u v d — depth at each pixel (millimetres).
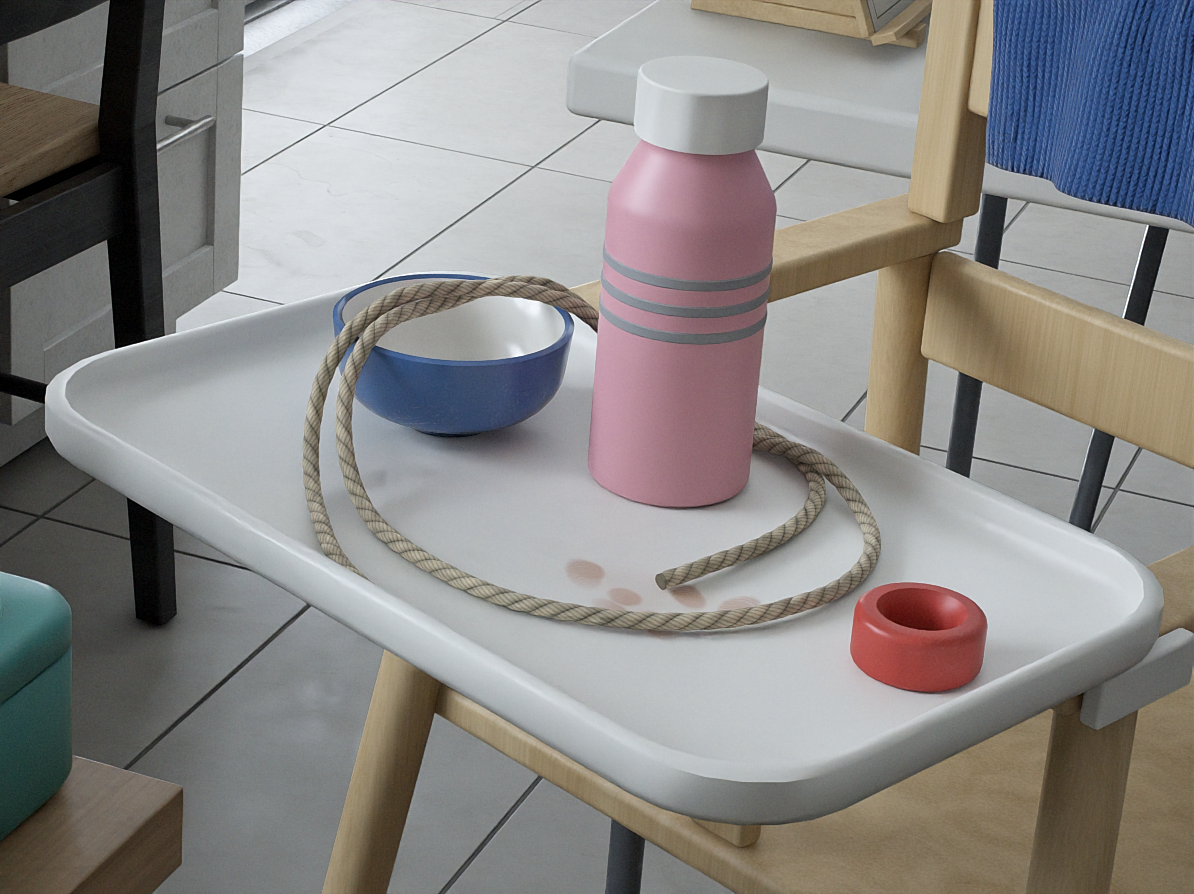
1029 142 1456
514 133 3955
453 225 3612
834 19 1818
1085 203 1657
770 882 1262
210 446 1179
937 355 1544
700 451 1147
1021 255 3660
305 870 2260
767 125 1712
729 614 1062
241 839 2294
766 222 1123
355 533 1117
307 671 2549
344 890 1432
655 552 1121
